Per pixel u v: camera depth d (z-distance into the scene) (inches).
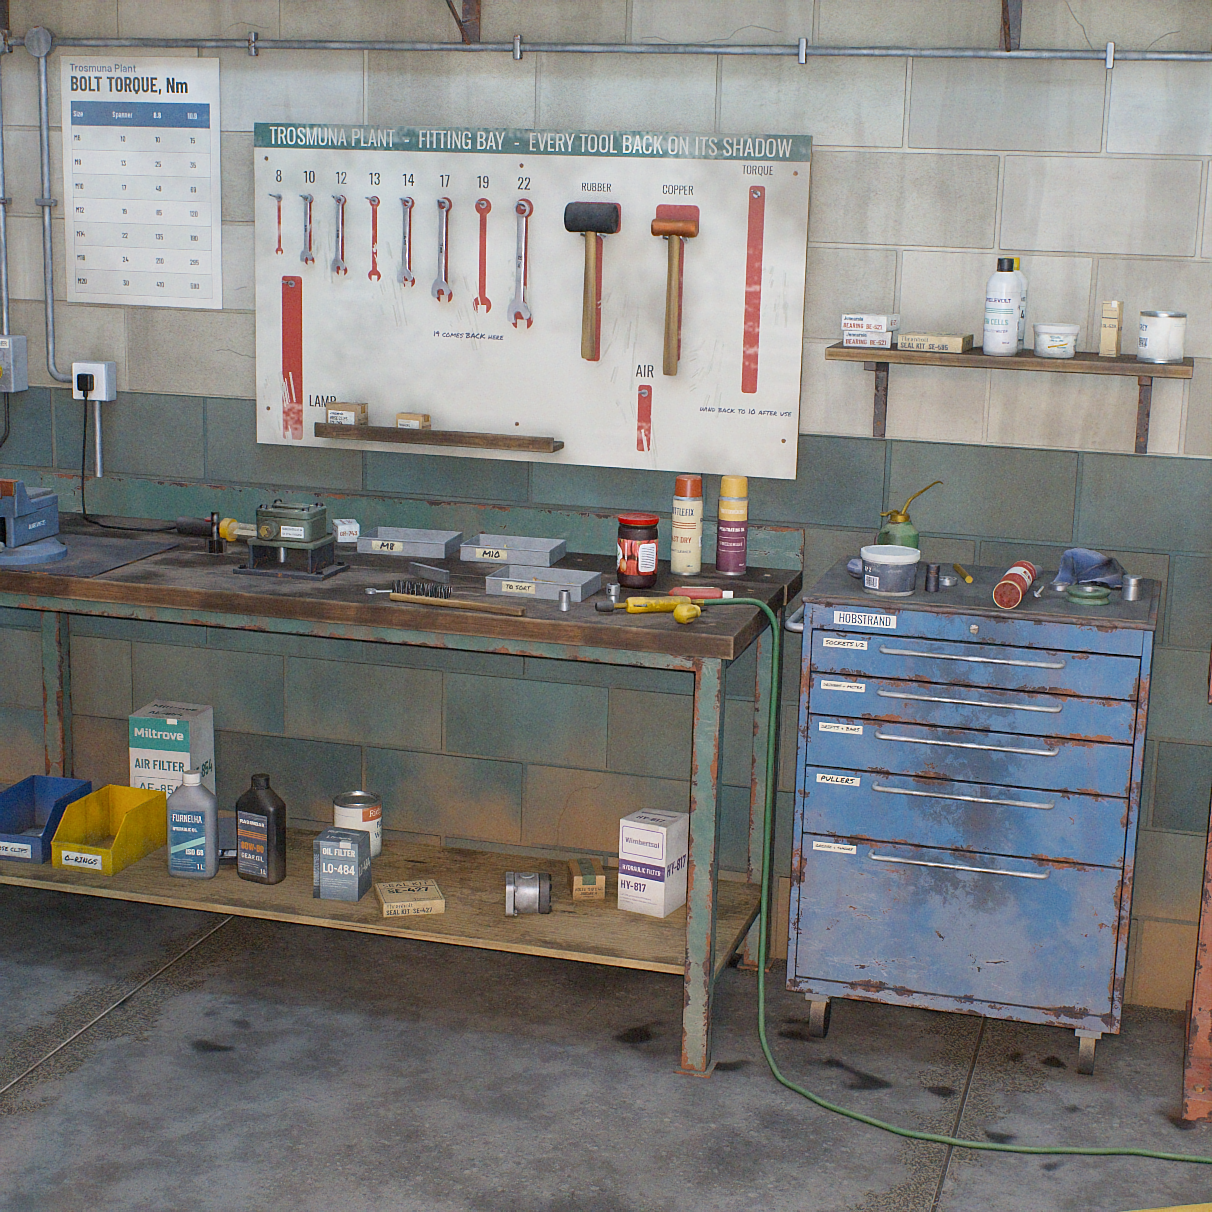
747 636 156.59
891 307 171.21
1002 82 165.29
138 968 178.79
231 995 173.65
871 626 157.55
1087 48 162.97
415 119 179.35
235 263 186.54
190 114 184.77
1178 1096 159.43
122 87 186.06
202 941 185.64
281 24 181.17
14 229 191.98
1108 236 165.31
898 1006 175.13
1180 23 160.71
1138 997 177.10
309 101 181.66
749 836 180.33
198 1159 145.34
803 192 169.88
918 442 172.94
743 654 180.71
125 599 165.04
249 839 177.07
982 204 167.61
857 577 164.61
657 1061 163.20
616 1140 149.88
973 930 159.89
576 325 177.42
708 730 155.30
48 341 192.23
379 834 184.92
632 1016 171.63
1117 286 165.96
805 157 169.27
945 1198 142.71
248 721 195.49
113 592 165.22
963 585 163.28
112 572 168.40
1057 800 156.07
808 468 175.85
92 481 194.36
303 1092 156.14
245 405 189.16
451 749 190.26
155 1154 145.89
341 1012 170.84
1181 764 172.06
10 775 204.03
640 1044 166.24
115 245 189.32
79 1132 148.82
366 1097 155.61
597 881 175.61
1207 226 163.14
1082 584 164.55
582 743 186.56
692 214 172.77
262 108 182.99
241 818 177.08
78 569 168.24
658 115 173.46
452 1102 155.18
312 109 181.73
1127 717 153.39
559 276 176.98
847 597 158.10
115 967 178.87
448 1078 159.19
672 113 173.10
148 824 183.44
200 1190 141.03
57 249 191.26
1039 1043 168.45
